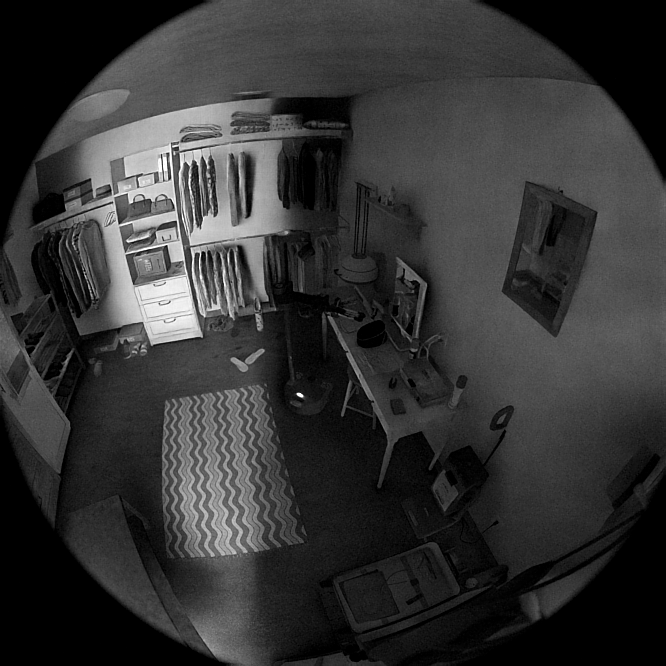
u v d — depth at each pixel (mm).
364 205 2628
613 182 637
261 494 1917
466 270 1561
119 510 1236
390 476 2086
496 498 1464
